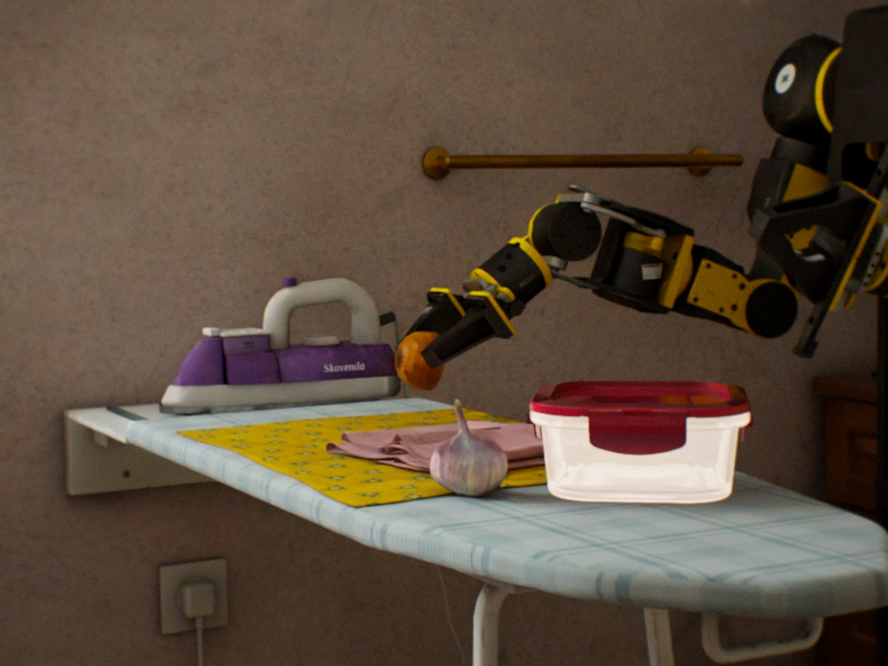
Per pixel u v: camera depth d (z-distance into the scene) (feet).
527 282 4.965
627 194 7.249
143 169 6.211
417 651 6.913
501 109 6.920
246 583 6.527
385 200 6.696
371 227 6.675
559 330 7.133
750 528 3.408
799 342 3.982
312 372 5.740
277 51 6.431
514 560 3.234
